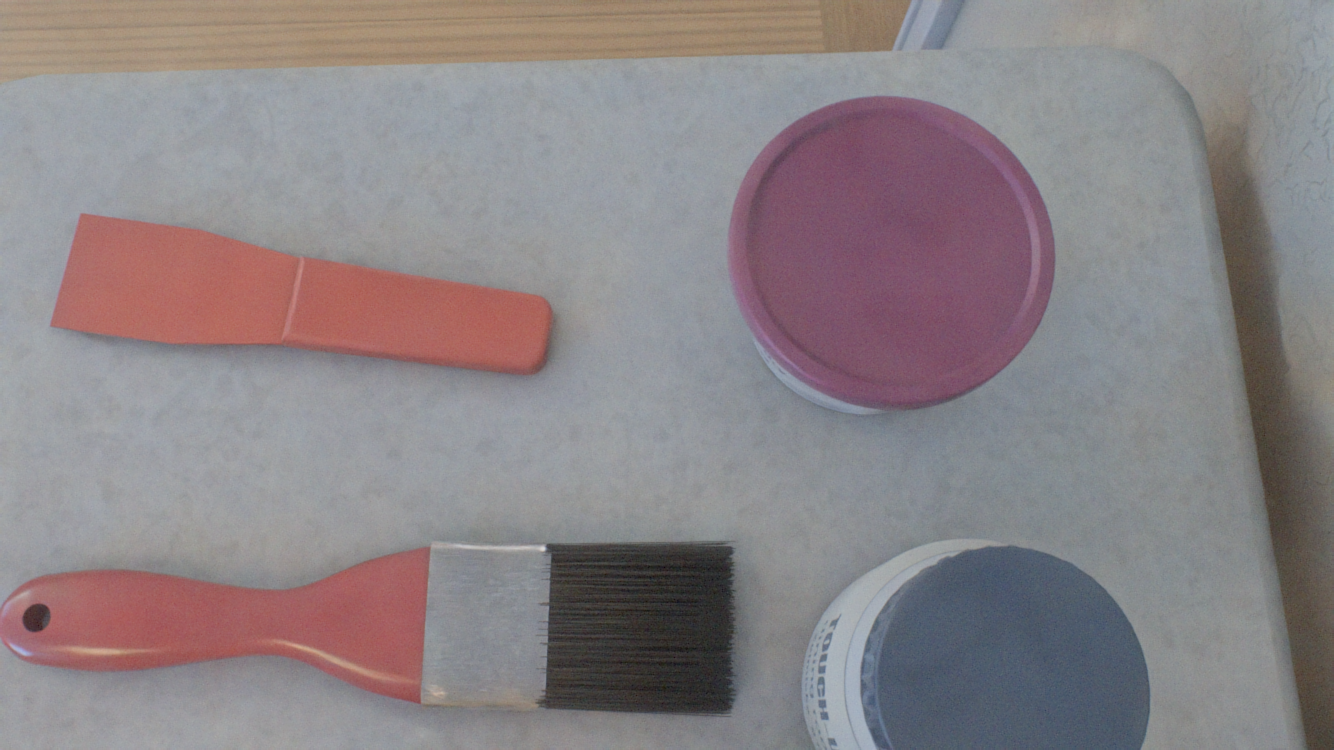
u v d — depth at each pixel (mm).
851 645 342
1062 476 424
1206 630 413
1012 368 432
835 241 379
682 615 393
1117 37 589
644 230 437
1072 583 320
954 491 420
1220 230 498
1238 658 412
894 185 384
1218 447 429
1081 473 424
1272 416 465
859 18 1286
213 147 436
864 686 326
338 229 431
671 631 391
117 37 1245
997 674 314
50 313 419
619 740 396
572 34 1271
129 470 408
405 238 432
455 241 432
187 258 419
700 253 436
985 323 375
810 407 425
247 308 416
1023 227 383
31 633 381
